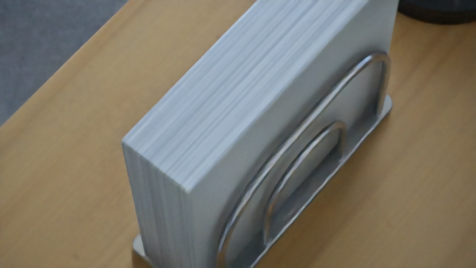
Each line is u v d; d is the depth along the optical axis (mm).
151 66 652
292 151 563
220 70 503
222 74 502
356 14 516
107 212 614
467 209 612
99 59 655
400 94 643
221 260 550
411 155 626
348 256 602
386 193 617
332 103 570
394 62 652
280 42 509
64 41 1772
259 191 558
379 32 563
